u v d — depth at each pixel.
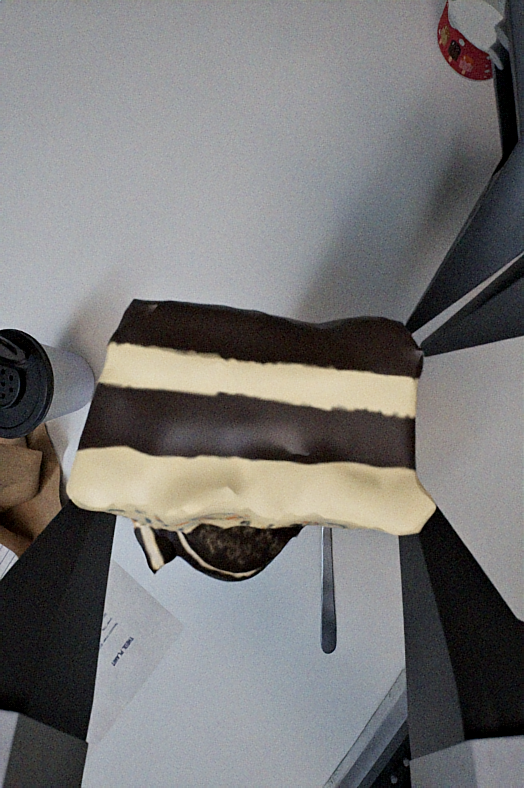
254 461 0.085
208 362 0.089
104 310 0.406
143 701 0.411
